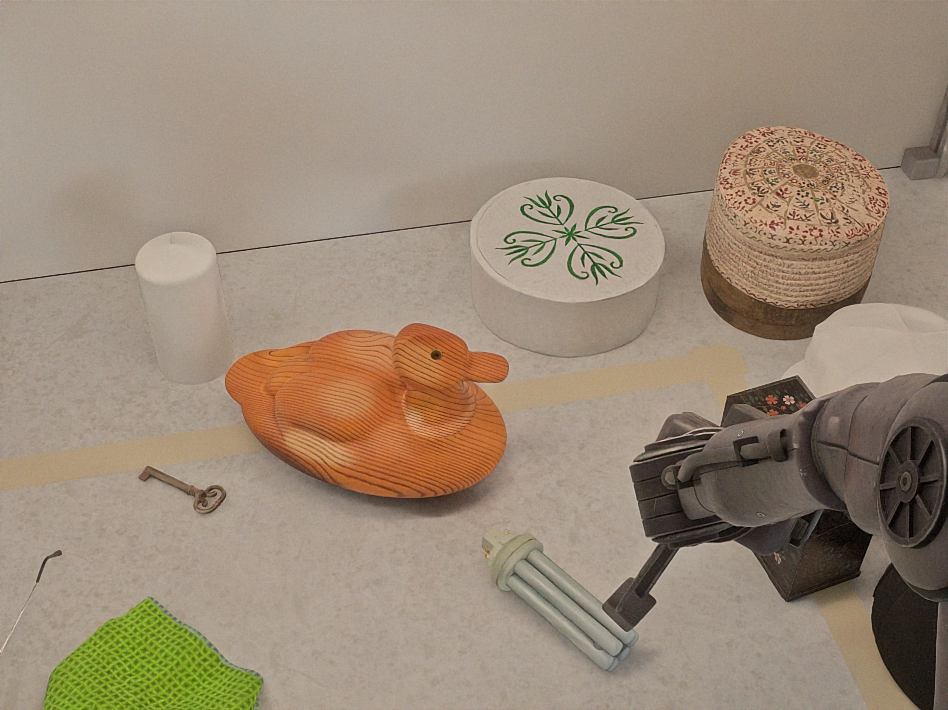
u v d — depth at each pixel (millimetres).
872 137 1340
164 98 1124
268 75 1130
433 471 984
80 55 1076
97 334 1173
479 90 1191
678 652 928
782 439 490
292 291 1219
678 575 979
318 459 994
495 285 1131
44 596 959
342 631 940
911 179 1357
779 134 1195
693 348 1164
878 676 913
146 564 982
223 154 1179
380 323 1186
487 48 1160
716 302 1191
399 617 949
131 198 1191
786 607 957
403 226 1287
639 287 1121
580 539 1004
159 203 1202
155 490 1037
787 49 1234
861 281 1154
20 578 971
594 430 1089
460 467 989
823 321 1108
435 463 985
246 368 1076
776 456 490
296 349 1086
